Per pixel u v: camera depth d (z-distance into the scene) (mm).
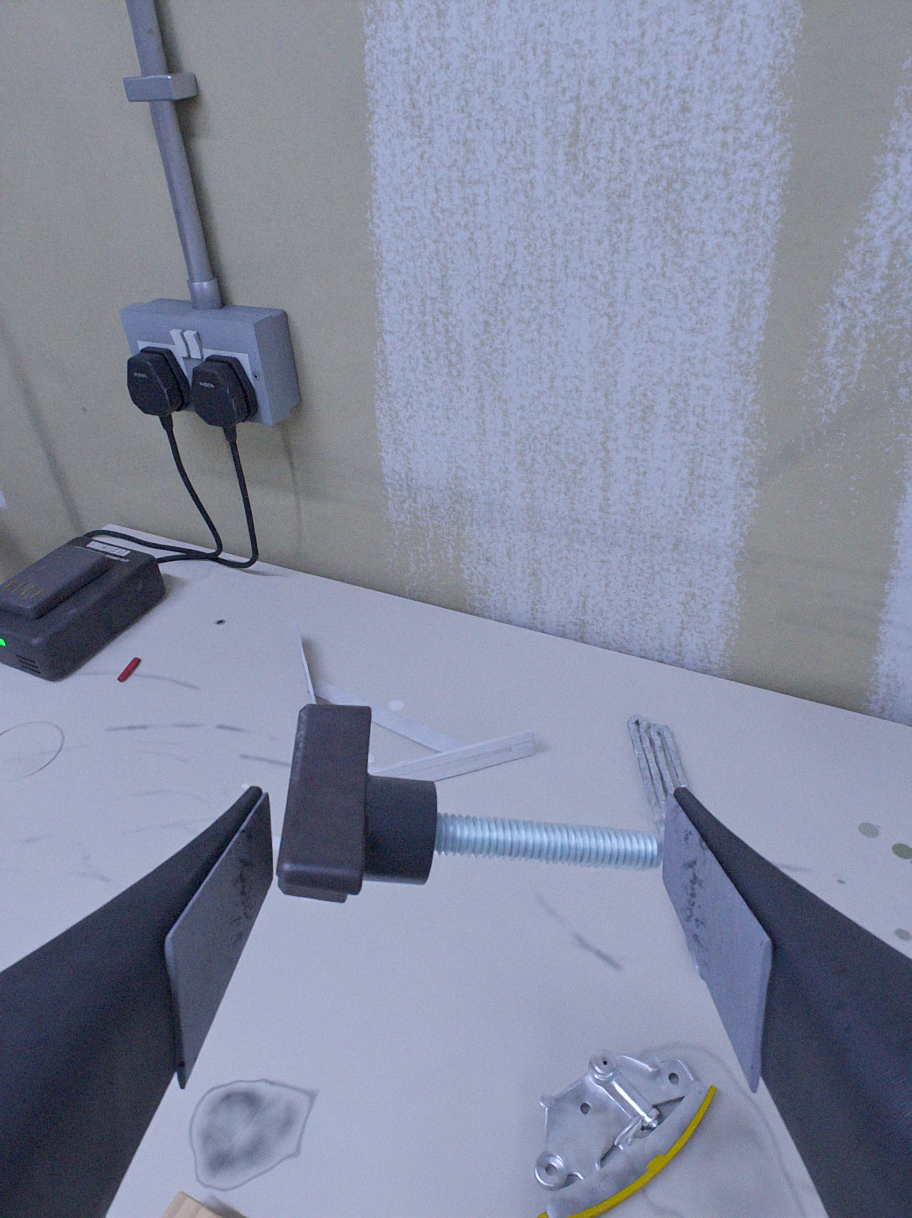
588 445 622
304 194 608
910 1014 86
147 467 873
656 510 628
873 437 525
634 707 651
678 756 607
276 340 673
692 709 645
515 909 512
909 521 545
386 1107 423
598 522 658
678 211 501
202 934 117
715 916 125
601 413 602
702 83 457
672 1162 395
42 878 549
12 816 594
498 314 594
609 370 581
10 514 1052
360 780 148
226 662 724
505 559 723
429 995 471
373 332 651
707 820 140
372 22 517
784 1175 387
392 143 557
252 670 713
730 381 547
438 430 677
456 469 691
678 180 492
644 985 468
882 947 100
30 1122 75
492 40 492
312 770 148
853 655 622
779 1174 387
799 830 547
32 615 702
